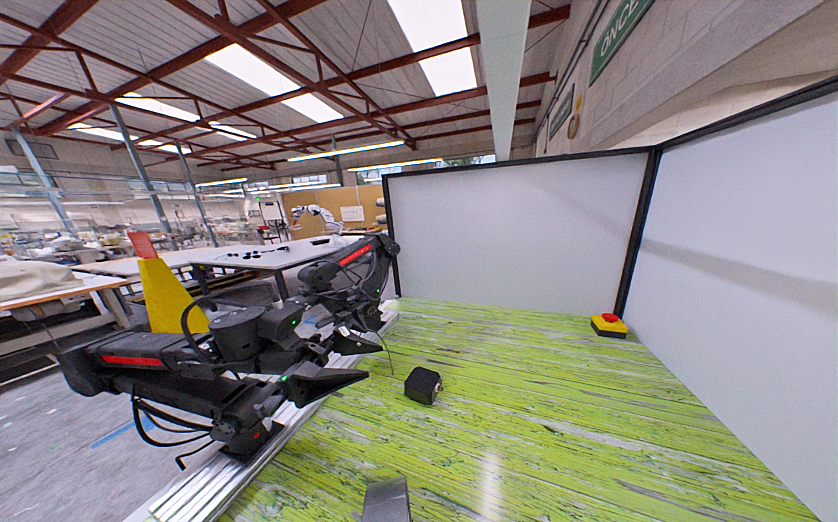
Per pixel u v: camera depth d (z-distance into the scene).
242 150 9.058
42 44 3.632
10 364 1.700
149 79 4.419
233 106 5.760
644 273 0.634
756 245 0.359
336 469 0.357
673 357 0.519
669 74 1.197
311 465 0.364
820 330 0.285
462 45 3.790
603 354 0.594
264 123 6.737
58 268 1.608
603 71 2.031
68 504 0.838
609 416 0.424
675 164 0.535
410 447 0.385
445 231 0.871
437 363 0.588
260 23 3.361
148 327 2.185
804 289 0.301
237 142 8.156
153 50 3.927
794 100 0.303
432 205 0.855
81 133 7.252
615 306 0.745
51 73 4.460
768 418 0.335
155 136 7.355
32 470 0.960
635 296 0.672
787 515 0.284
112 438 1.085
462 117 6.371
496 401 0.467
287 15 3.192
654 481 0.324
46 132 5.215
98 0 2.950
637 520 0.286
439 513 0.300
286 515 0.305
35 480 0.922
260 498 0.325
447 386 0.511
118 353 0.330
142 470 0.941
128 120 6.408
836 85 0.265
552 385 0.501
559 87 3.456
